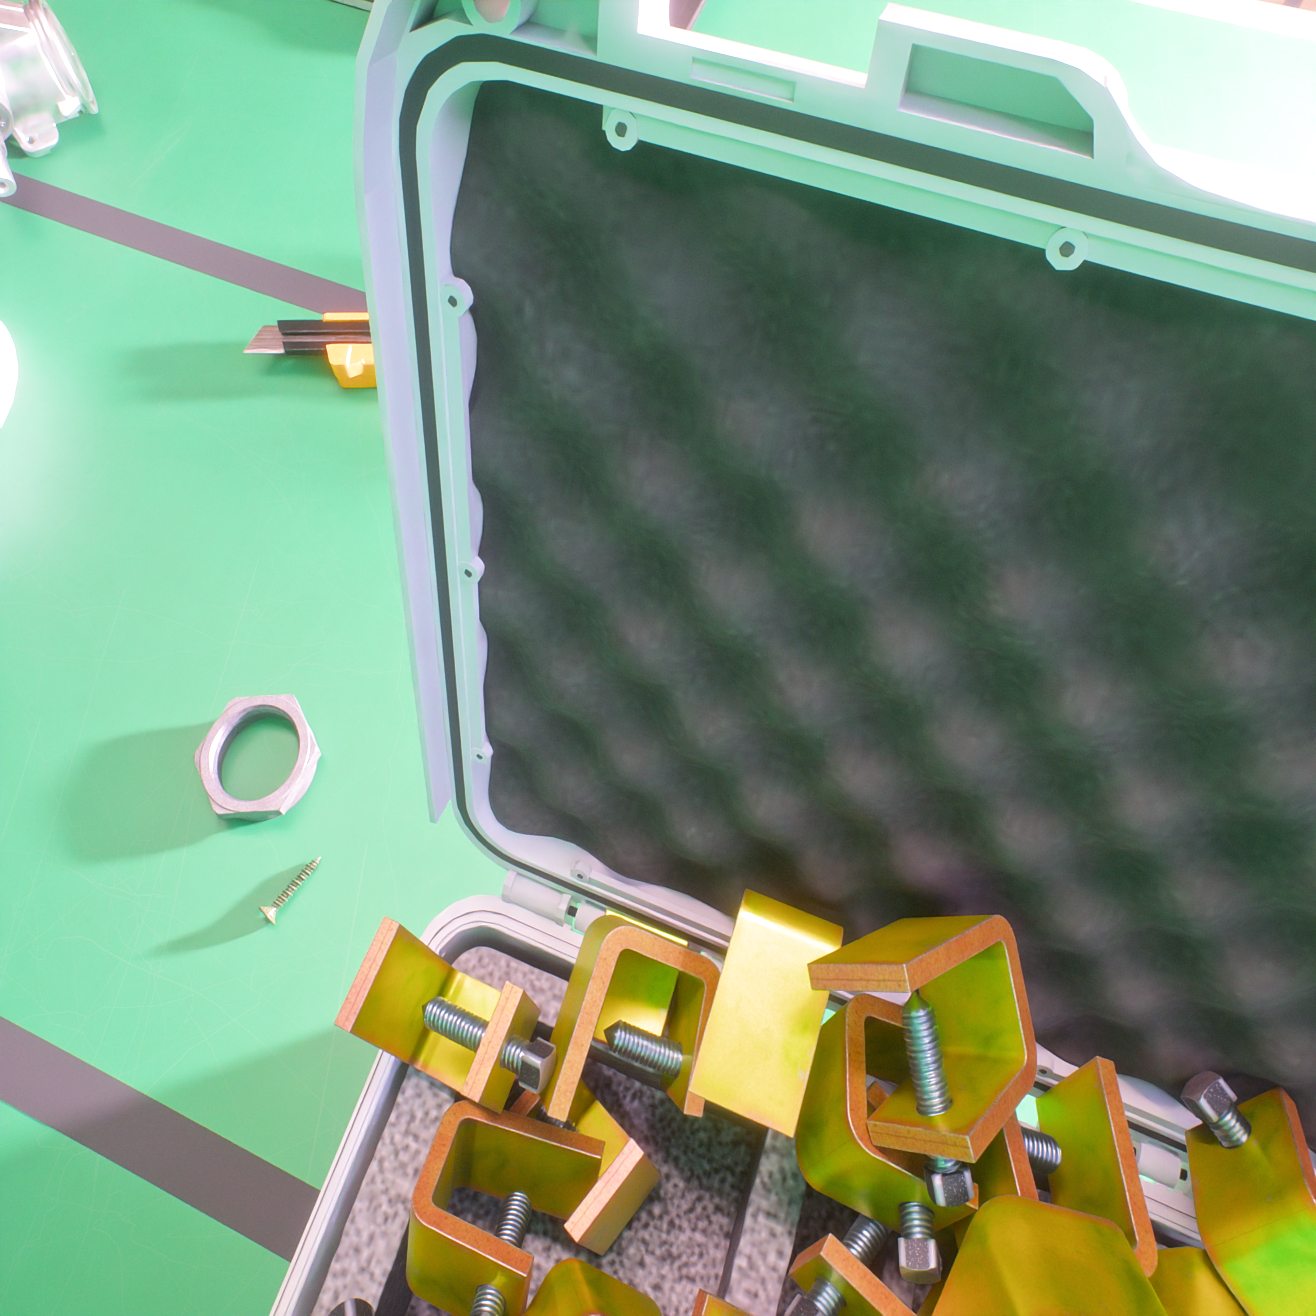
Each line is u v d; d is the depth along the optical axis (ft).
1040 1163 0.915
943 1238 0.976
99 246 1.948
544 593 0.900
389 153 0.635
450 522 0.831
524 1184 1.068
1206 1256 0.874
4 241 1.959
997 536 0.686
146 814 1.444
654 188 0.634
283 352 1.752
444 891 1.387
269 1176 1.236
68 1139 1.261
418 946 1.024
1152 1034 0.957
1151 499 0.624
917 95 0.532
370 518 1.657
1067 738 0.754
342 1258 1.011
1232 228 0.492
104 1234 1.214
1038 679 0.746
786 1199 1.025
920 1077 0.836
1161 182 0.491
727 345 0.678
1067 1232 0.777
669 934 1.112
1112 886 0.863
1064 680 0.733
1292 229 0.484
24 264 1.931
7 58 1.934
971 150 0.514
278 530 1.651
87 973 1.348
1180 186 0.489
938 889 0.928
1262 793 0.718
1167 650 0.690
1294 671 0.666
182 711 1.513
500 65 0.577
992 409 0.637
